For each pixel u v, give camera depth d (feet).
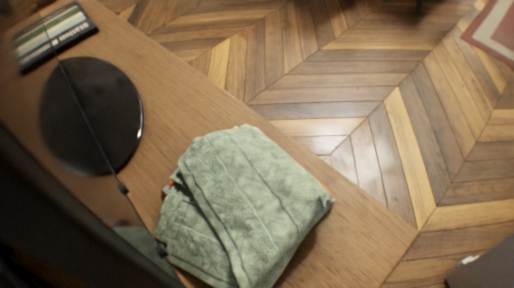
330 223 1.090
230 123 1.383
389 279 2.356
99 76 1.591
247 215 0.979
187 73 1.597
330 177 1.197
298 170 1.044
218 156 1.094
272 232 0.919
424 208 2.685
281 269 0.933
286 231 0.917
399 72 3.724
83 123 0.944
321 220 1.099
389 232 1.052
